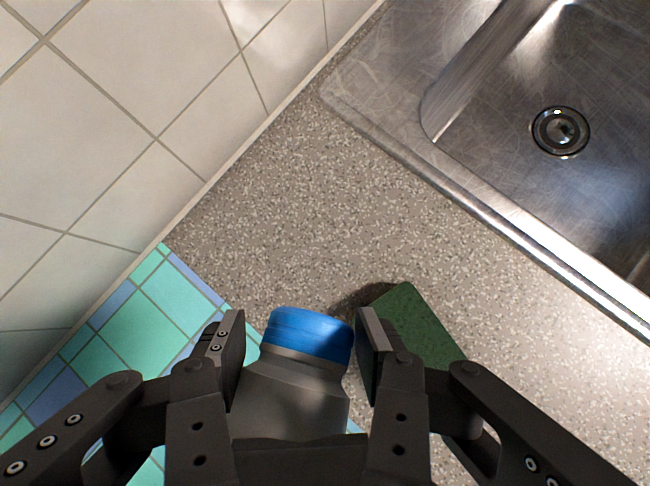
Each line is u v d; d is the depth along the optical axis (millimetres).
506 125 535
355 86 375
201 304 343
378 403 79
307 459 71
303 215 354
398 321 296
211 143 327
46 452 70
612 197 502
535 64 551
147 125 256
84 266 301
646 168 506
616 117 524
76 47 186
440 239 339
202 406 77
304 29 324
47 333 321
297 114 376
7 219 219
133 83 225
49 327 318
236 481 57
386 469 62
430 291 330
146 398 94
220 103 301
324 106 375
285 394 118
